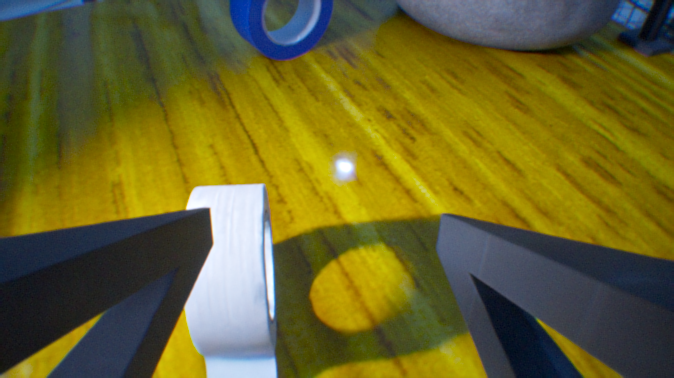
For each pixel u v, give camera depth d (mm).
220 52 535
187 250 86
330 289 300
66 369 64
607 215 361
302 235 333
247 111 446
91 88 469
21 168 373
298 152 403
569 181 390
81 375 63
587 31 507
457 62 541
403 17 632
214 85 480
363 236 335
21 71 492
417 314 289
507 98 486
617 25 664
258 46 487
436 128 439
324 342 272
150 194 357
